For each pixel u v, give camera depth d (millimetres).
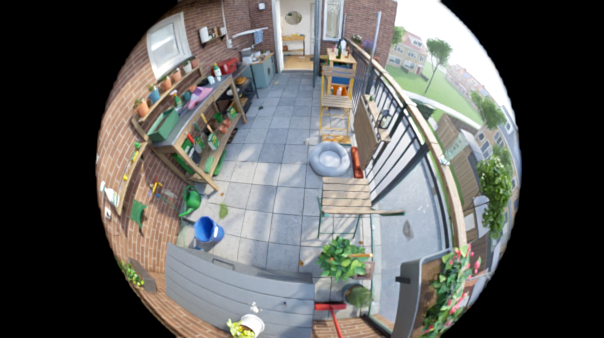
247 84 2003
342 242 750
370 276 856
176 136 825
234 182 1586
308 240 1268
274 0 1536
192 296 484
